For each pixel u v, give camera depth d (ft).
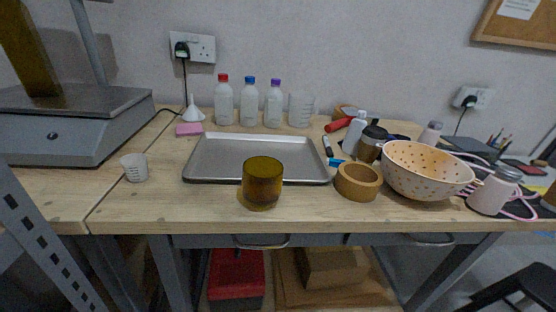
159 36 2.473
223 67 2.713
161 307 2.825
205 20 2.430
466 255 2.123
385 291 3.098
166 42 2.511
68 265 1.090
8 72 2.132
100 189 1.367
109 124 1.608
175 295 2.005
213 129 2.306
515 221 1.527
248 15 2.441
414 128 3.011
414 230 1.474
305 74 2.850
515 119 3.542
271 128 2.491
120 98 1.855
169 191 1.416
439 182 1.299
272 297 2.899
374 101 3.146
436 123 2.098
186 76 2.731
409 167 1.811
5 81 2.110
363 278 3.011
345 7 2.483
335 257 2.892
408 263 4.485
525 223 1.549
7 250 0.817
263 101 2.996
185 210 1.290
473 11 2.625
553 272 2.883
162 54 2.574
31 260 2.435
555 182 1.603
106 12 2.312
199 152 1.848
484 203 1.491
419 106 3.255
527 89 3.264
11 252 0.831
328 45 2.685
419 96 3.167
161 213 1.251
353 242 1.793
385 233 1.765
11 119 1.489
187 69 2.688
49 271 0.986
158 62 2.616
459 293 4.041
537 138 3.804
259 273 2.572
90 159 1.461
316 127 2.662
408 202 1.575
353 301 2.907
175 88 2.797
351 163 1.671
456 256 2.223
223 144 2.033
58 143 1.456
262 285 2.462
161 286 2.923
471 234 1.887
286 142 2.207
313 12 2.482
